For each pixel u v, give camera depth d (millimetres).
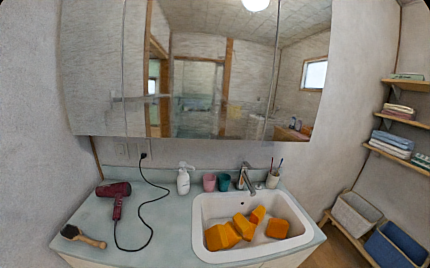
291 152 772
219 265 344
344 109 717
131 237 392
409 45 488
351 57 592
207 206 649
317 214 1137
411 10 378
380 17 490
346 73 627
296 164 815
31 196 251
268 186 732
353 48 571
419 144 508
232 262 355
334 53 576
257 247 403
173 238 422
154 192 639
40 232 252
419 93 490
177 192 663
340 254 856
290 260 433
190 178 728
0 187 158
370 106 744
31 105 261
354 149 874
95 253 300
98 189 514
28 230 213
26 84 233
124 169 661
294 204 607
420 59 435
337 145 819
